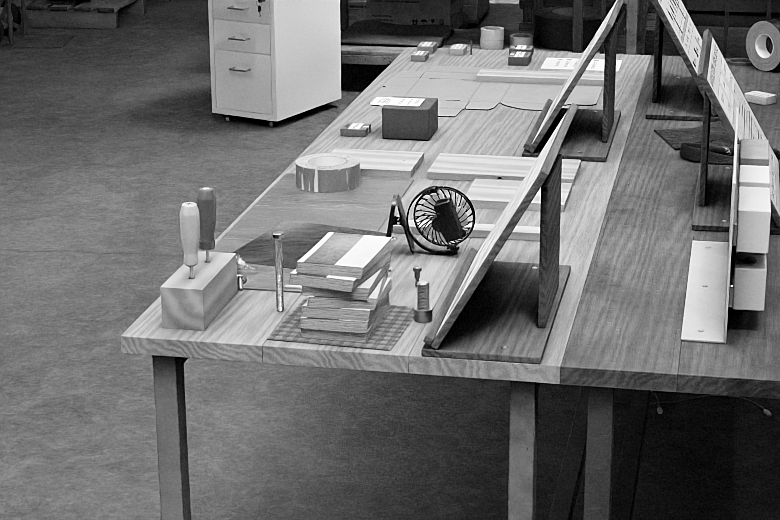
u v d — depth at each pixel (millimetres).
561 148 3783
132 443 4217
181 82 8182
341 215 3336
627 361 2603
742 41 9069
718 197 3406
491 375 2614
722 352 2635
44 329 4984
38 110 7647
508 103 4244
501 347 2627
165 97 7876
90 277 5430
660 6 4008
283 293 2820
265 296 2896
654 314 2800
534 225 3275
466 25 9400
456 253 3103
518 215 2527
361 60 7862
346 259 2692
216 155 6869
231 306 2850
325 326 2683
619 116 4075
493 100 4276
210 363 4722
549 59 4768
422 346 2669
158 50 8932
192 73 8376
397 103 3928
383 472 4051
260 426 4311
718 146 3763
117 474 4048
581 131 3929
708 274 2979
